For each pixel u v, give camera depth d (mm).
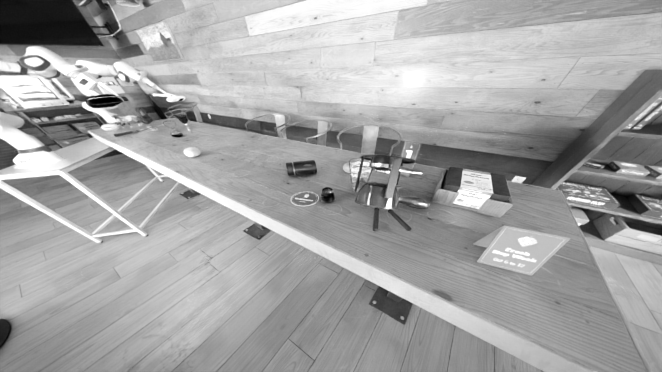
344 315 1148
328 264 1457
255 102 3037
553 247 376
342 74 2039
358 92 2069
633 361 293
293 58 2221
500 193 554
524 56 1309
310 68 2188
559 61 1246
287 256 1530
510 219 576
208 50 2867
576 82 1263
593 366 289
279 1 1917
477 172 669
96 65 1512
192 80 3579
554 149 1524
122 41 4040
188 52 3138
